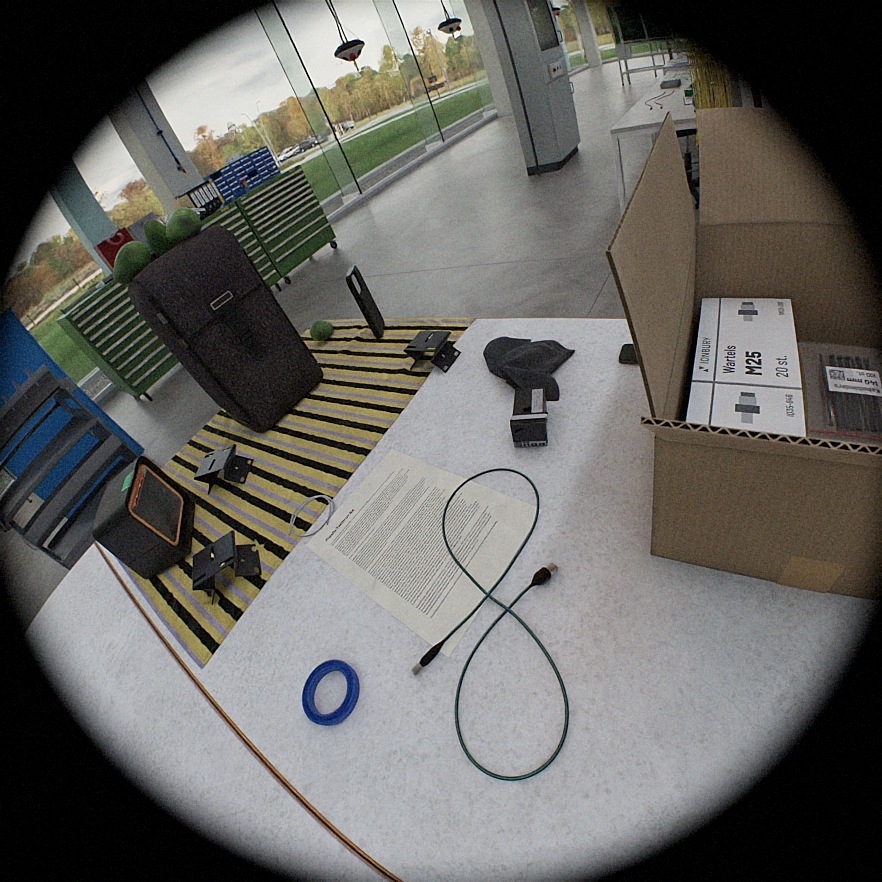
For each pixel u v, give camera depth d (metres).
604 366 0.664
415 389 0.806
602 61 14.215
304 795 0.371
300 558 0.602
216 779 0.405
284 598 0.560
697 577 0.397
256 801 0.377
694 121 1.953
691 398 0.455
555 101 4.088
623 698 0.348
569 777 0.319
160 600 0.639
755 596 0.362
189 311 0.691
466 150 7.514
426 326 0.974
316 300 4.077
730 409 0.426
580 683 0.370
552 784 0.319
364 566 0.552
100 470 1.883
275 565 0.608
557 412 0.629
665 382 0.319
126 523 0.596
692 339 0.630
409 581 0.512
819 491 0.262
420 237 4.352
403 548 0.550
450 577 0.496
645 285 0.276
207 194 4.188
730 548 0.357
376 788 0.359
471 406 0.711
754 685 0.313
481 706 0.385
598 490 0.510
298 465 0.764
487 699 0.388
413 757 0.371
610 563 0.441
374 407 0.811
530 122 4.242
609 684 0.360
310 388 0.933
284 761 0.402
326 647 0.486
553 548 0.477
